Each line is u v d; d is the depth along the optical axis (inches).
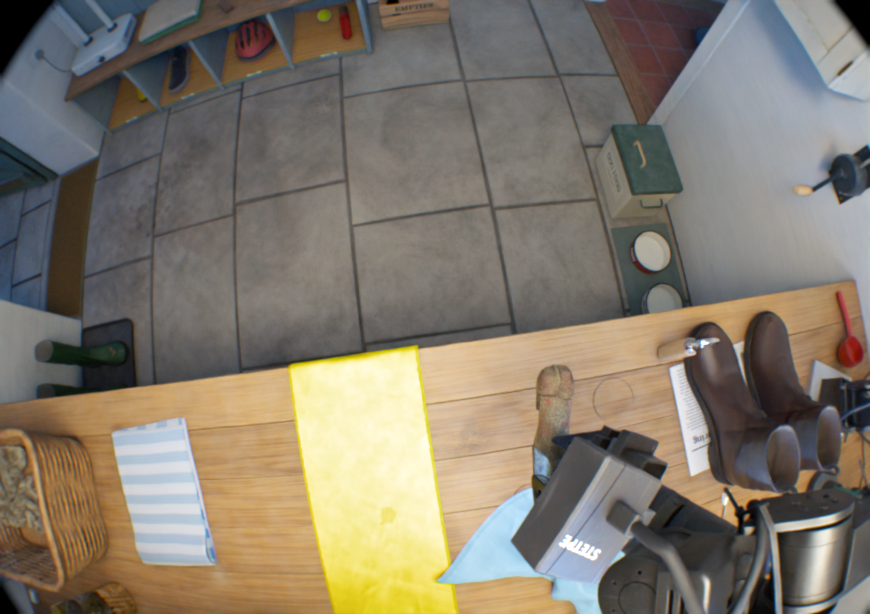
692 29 73.18
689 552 7.68
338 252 66.54
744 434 23.17
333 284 65.90
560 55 71.42
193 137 70.29
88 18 49.75
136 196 68.97
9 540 24.20
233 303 65.82
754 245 46.01
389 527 27.28
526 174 67.90
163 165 69.69
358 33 69.86
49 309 66.20
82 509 24.68
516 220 66.85
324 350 64.62
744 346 28.01
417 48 71.80
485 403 28.33
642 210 63.65
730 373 25.74
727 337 26.57
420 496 27.54
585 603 24.56
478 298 65.33
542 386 14.75
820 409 20.69
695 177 56.41
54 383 55.97
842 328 28.53
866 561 6.04
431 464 27.81
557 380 14.63
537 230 66.60
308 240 66.90
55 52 49.06
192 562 26.09
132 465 27.61
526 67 70.95
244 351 64.73
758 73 35.64
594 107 69.68
